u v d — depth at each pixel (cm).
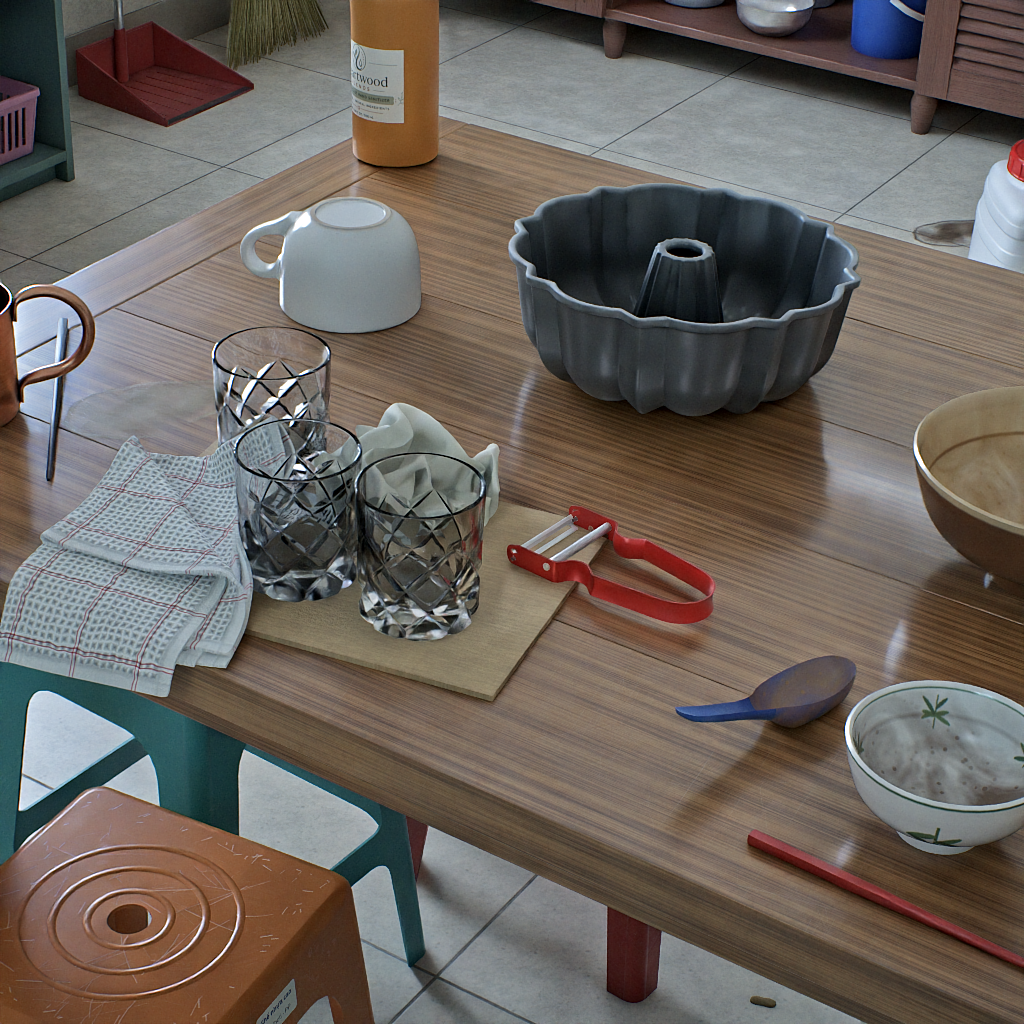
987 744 121.6
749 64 448.7
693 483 151.5
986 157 408.8
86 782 213.0
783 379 157.1
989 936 112.6
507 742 125.3
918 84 409.2
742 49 428.9
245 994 149.2
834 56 421.7
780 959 114.3
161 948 152.8
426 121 197.2
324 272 167.3
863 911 113.9
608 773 123.1
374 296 168.3
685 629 135.9
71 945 152.7
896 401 163.0
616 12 441.1
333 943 158.4
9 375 153.6
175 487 146.8
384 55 192.9
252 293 175.1
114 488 144.4
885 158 406.6
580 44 455.7
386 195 193.2
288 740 128.9
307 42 450.8
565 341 156.5
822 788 122.6
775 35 429.6
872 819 120.4
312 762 140.3
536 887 227.3
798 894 114.8
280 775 241.9
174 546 138.2
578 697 129.3
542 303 157.0
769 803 121.3
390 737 125.3
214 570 134.3
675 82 437.9
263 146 400.9
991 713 121.3
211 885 158.6
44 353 164.8
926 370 167.6
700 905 115.8
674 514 147.8
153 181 385.0
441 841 233.2
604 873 118.9
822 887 115.4
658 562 140.7
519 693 129.4
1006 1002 108.4
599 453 154.6
